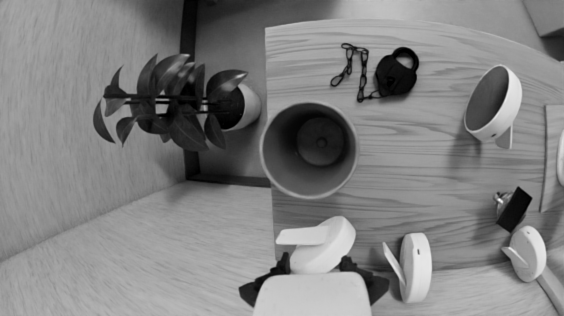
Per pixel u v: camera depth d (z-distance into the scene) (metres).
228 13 0.837
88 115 0.474
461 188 0.256
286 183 0.250
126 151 0.638
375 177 0.298
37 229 0.281
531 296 0.124
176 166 0.898
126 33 0.550
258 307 0.148
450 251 0.276
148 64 0.409
